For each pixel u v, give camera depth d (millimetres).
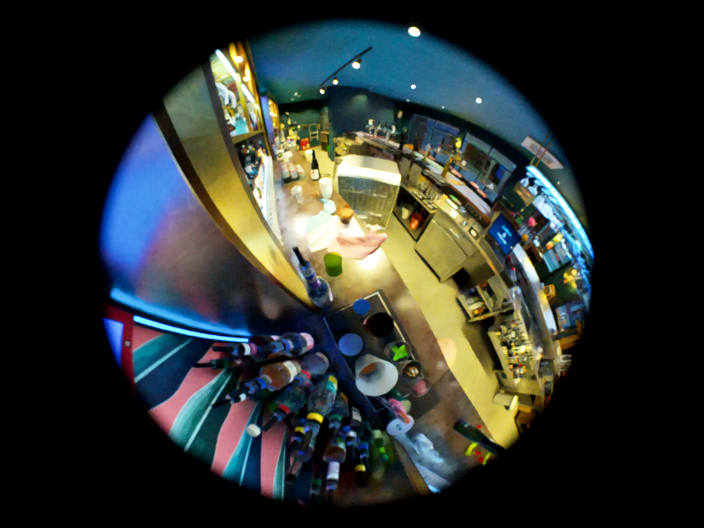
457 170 2876
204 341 205
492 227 693
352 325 506
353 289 591
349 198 1688
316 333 497
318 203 878
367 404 334
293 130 3695
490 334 738
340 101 1745
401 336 470
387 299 563
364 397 354
